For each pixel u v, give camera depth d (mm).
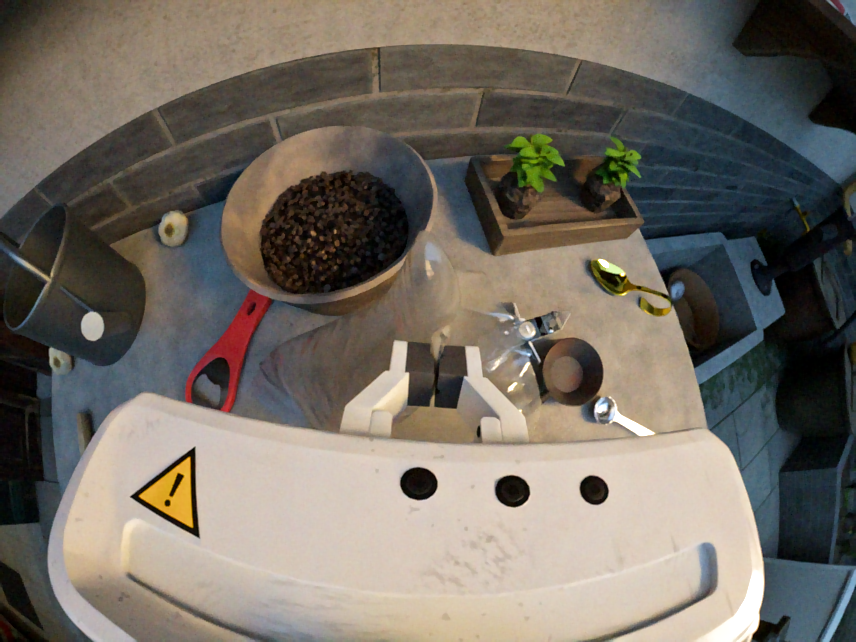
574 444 76
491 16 234
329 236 296
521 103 361
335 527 55
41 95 95
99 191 257
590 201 387
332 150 313
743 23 168
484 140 420
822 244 526
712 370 715
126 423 60
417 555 52
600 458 71
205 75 210
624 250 400
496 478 67
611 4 208
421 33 246
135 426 61
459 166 417
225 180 355
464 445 75
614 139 324
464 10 225
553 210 396
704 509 55
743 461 1053
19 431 579
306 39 220
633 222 362
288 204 309
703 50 243
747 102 324
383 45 251
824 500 599
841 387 648
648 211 728
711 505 55
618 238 399
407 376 104
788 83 239
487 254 373
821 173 569
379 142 300
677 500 59
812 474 752
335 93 294
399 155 298
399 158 301
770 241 1381
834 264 861
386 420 87
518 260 375
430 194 271
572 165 402
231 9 158
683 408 331
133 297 286
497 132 409
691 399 336
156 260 332
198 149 291
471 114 370
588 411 322
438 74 302
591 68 306
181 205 359
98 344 239
